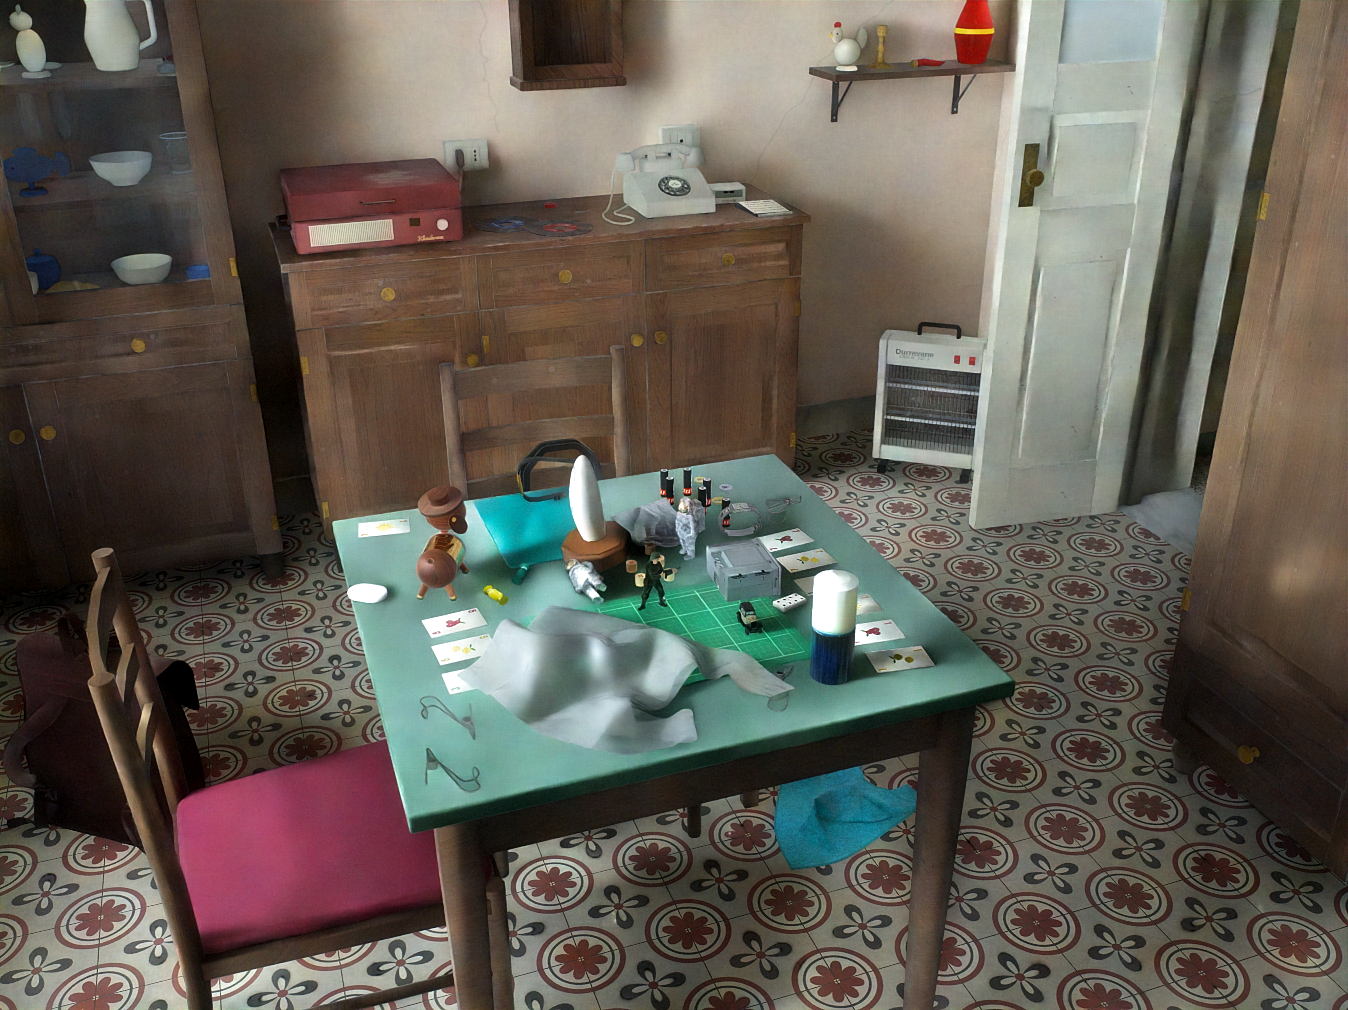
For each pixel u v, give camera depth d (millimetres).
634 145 3729
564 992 2182
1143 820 2573
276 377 3654
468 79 3495
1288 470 2242
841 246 4097
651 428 3612
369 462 3369
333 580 3473
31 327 2984
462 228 3230
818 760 1683
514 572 1963
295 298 3127
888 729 1703
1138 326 3546
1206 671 2523
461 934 1593
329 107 3404
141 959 2254
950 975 2211
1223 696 2488
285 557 3593
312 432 3281
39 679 2443
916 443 4095
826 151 3943
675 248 3411
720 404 3657
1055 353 3524
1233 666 2448
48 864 2473
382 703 1651
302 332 3167
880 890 2398
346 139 3452
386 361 3273
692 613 1844
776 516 2131
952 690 1671
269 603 3364
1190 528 3725
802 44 3775
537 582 1934
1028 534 3697
